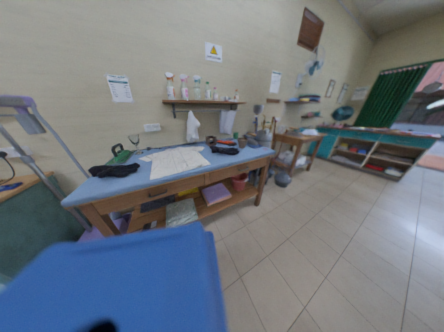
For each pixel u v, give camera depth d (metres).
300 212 1.243
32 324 0.172
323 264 0.800
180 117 1.150
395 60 2.182
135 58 0.825
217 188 1.238
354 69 2.416
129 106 0.923
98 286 0.217
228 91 1.274
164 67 0.928
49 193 0.790
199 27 0.924
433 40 1.821
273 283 0.717
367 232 1.003
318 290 0.678
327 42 1.691
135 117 0.973
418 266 0.760
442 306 0.593
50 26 0.606
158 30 0.820
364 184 1.684
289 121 2.027
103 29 0.700
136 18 0.746
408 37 2.012
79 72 0.725
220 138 1.479
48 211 0.761
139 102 0.944
